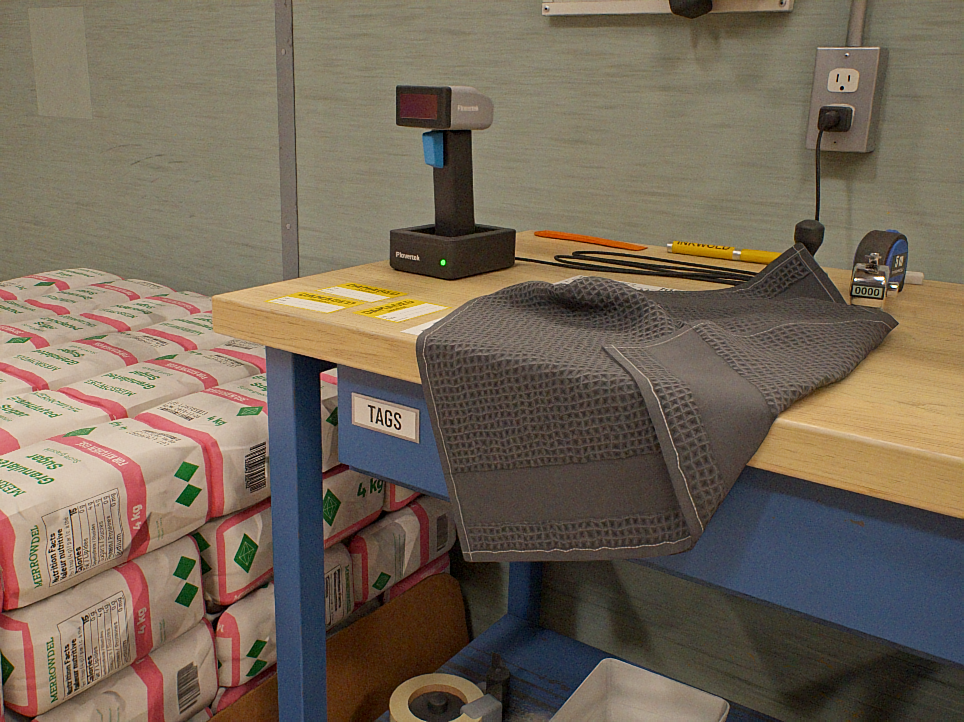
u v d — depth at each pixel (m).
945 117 1.043
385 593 1.385
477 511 0.745
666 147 1.236
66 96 1.958
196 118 1.745
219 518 1.075
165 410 1.089
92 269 1.867
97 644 0.918
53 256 2.116
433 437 0.815
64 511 0.872
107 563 0.928
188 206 1.812
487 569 1.575
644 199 1.269
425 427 0.818
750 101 1.161
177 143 1.790
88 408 1.096
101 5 1.830
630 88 1.246
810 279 0.903
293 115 1.598
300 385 0.919
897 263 0.966
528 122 1.345
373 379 0.841
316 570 0.992
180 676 1.026
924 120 1.056
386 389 0.835
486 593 1.588
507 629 1.418
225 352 1.345
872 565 0.619
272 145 1.647
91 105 1.917
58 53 1.942
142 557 0.974
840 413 0.612
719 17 1.160
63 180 2.030
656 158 1.247
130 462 0.941
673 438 0.616
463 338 0.749
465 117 0.972
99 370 1.255
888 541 0.609
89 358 1.272
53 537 0.867
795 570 0.650
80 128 1.955
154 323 1.511
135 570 0.960
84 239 2.033
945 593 0.596
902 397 0.649
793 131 1.139
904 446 0.559
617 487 0.668
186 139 1.773
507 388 0.706
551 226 1.361
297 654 0.999
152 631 0.975
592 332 0.784
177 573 0.997
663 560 0.709
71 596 0.901
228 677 1.107
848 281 1.054
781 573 0.657
